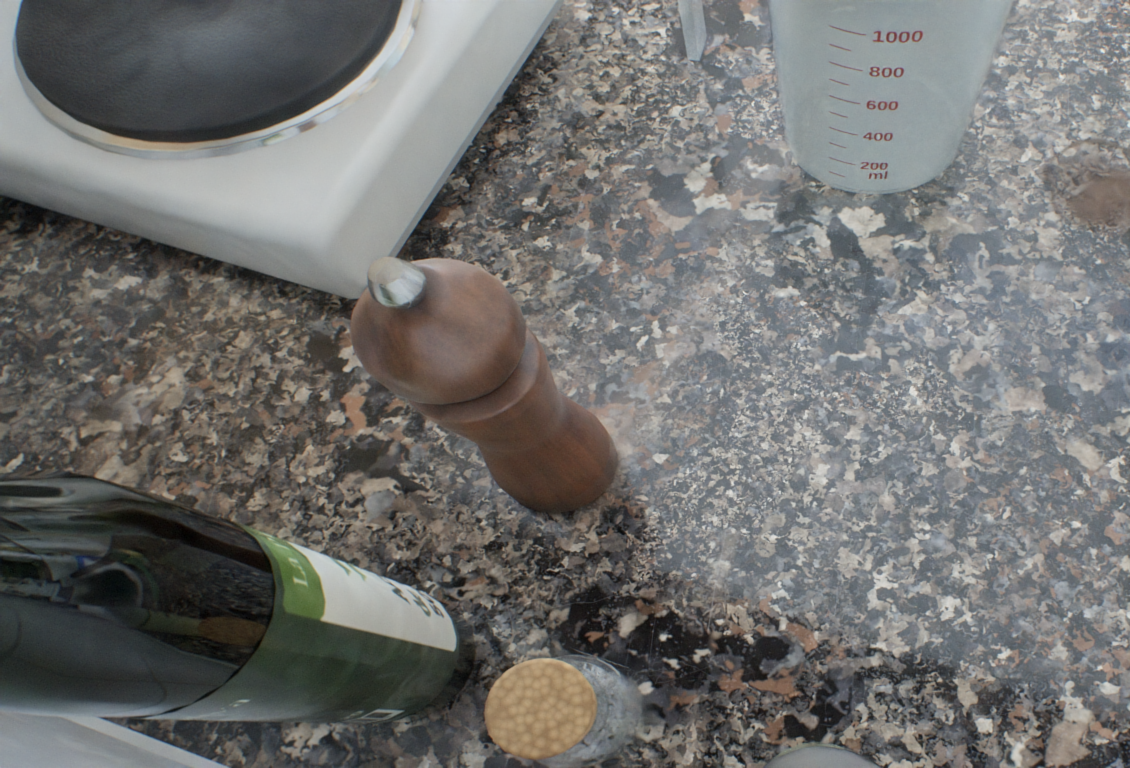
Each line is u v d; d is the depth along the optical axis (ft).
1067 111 1.635
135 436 1.433
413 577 1.341
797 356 1.464
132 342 1.495
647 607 1.319
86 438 1.433
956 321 1.482
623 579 1.335
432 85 1.421
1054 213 1.556
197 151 1.343
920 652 1.289
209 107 1.341
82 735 1.204
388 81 1.399
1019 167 1.592
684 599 1.322
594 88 1.673
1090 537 1.346
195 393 1.459
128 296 1.527
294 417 1.440
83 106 1.346
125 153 1.353
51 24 1.407
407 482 1.396
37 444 1.431
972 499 1.370
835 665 1.284
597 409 1.436
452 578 1.340
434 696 1.187
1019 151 1.605
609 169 1.606
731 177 1.595
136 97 1.350
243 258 1.438
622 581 1.334
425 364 0.870
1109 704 1.258
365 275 1.428
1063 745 1.239
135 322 1.509
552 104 1.661
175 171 1.344
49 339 1.500
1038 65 1.675
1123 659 1.280
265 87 1.353
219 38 1.390
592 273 1.528
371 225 1.398
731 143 1.622
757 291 1.509
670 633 1.305
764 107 1.650
